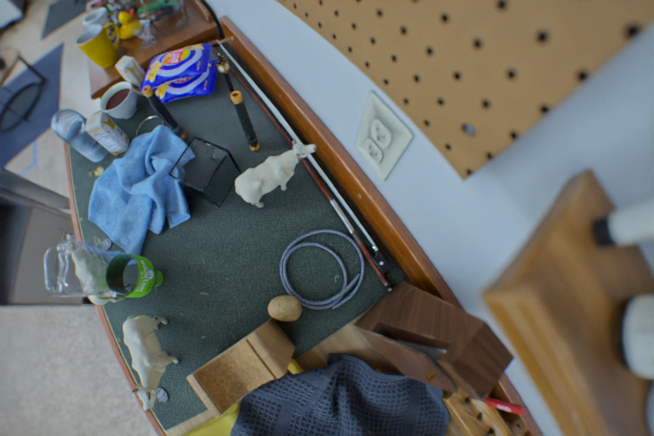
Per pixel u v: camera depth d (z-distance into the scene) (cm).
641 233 6.0
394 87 18.3
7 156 131.8
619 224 6.9
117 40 49.6
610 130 7.9
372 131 28.1
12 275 54.3
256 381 24.9
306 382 31.5
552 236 8.1
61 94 155.3
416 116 18.2
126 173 37.9
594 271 7.7
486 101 12.1
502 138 12.5
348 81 27.1
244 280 37.7
